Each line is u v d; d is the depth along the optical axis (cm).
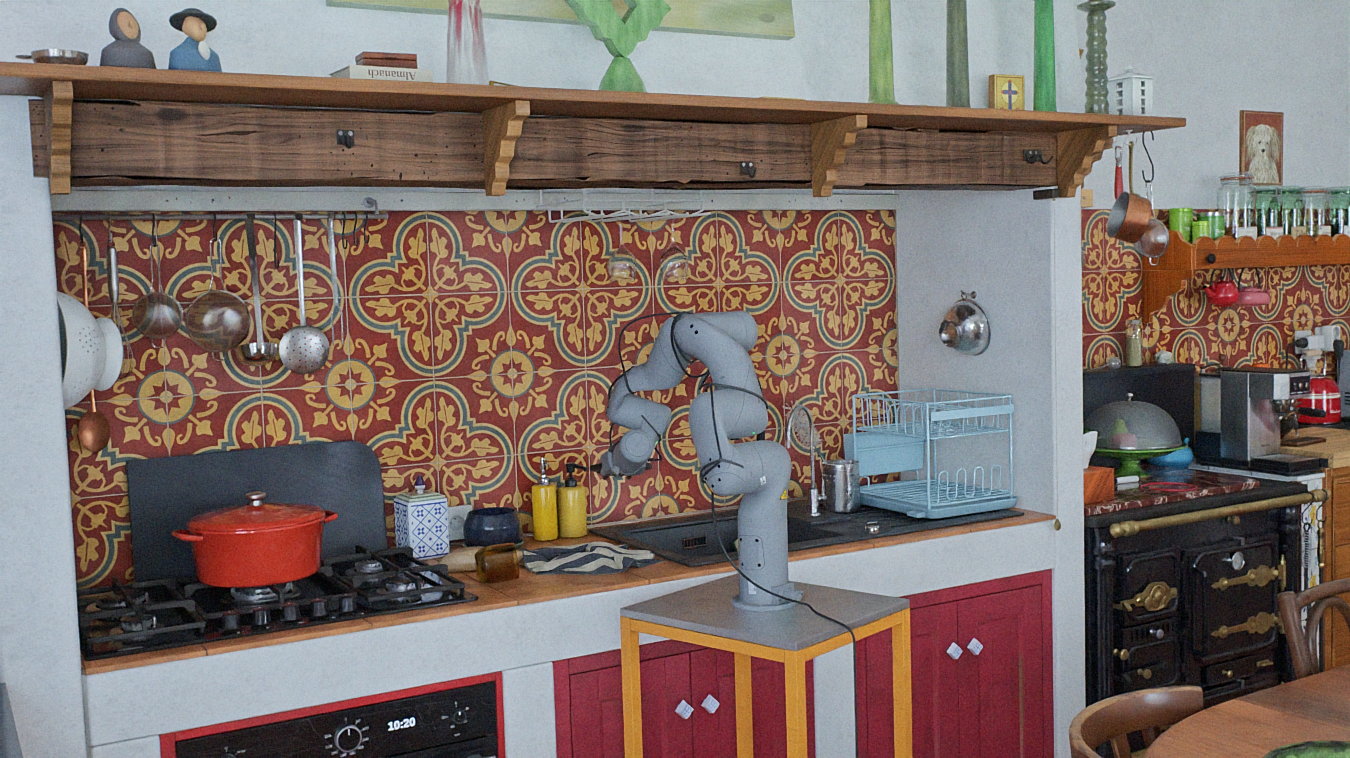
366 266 305.0
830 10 299.2
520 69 260.2
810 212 365.9
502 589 272.0
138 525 280.8
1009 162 319.7
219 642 237.7
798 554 296.8
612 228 335.9
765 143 285.5
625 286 338.5
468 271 317.4
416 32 250.4
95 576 279.6
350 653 246.0
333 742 245.6
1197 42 441.6
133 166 223.0
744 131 282.5
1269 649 374.9
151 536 281.9
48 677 220.8
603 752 275.4
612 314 337.0
